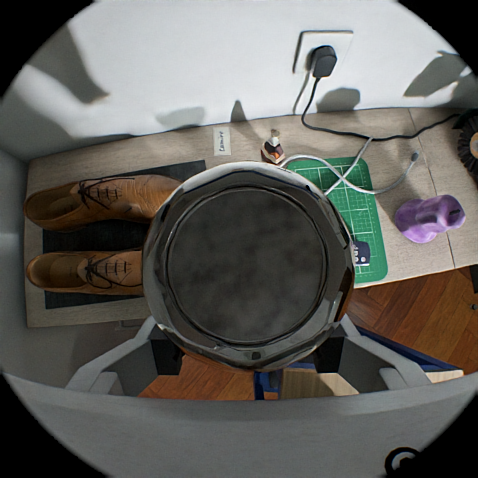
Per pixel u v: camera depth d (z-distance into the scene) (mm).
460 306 1301
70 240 486
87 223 467
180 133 529
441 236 487
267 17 302
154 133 533
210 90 431
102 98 401
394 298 1316
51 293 467
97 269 389
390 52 375
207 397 1234
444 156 519
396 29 324
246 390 1240
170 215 68
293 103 499
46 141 478
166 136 528
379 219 494
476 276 1324
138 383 80
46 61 293
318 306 64
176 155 520
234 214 70
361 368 78
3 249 447
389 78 442
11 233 475
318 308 64
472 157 416
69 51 292
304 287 67
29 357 461
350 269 66
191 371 1259
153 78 381
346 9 292
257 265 68
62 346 577
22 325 464
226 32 319
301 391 424
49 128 441
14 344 429
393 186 499
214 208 70
